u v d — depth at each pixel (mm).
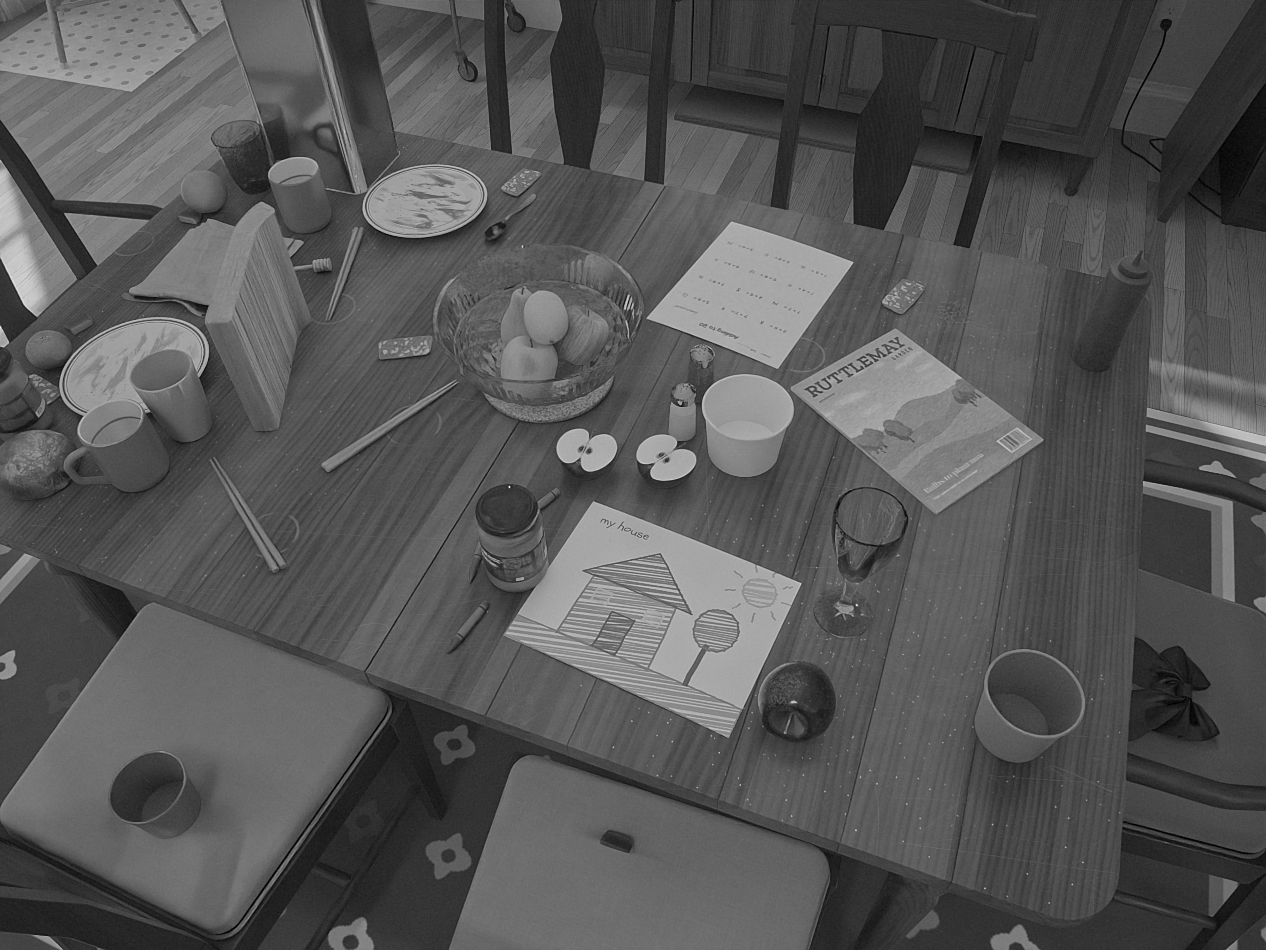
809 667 982
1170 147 2982
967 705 1028
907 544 1165
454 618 1108
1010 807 956
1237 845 1225
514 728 1025
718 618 1100
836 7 1684
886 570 1141
